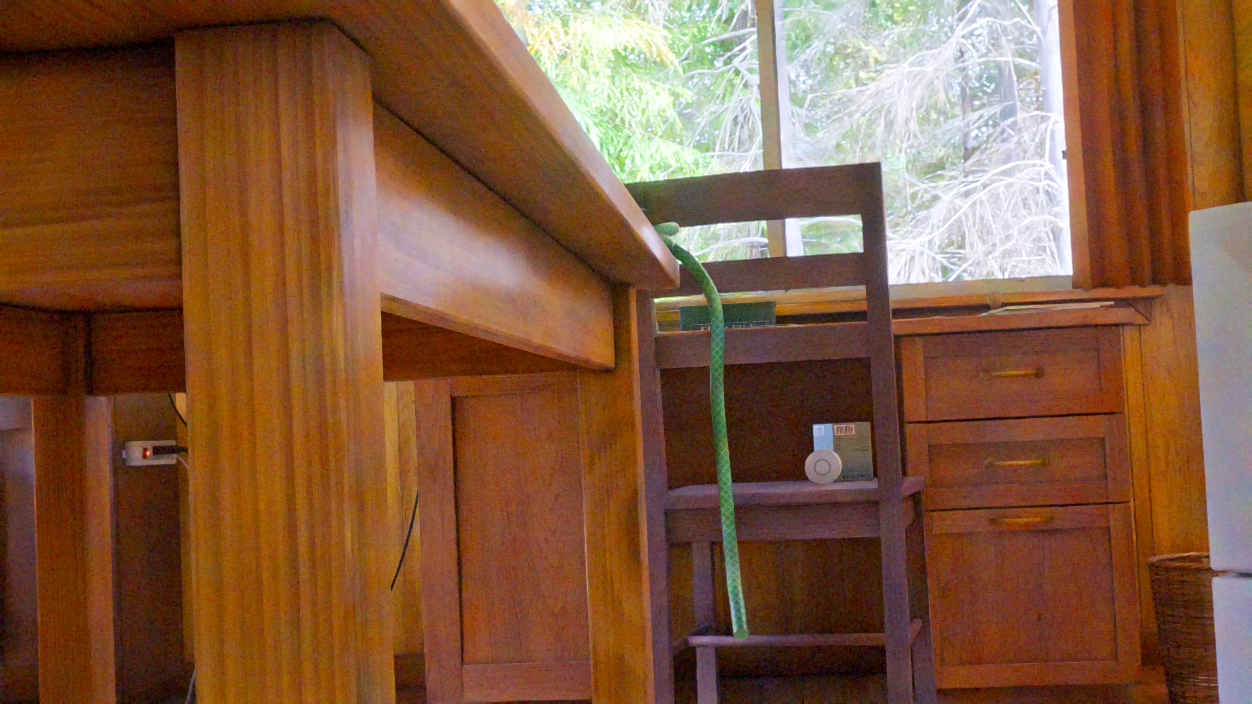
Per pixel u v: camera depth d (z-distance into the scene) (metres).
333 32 0.585
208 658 0.575
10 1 0.545
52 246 0.608
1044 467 2.953
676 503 2.534
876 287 2.443
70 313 1.737
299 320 0.577
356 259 0.601
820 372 3.536
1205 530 3.514
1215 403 1.672
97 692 1.715
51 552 1.715
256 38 0.583
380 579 0.611
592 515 1.657
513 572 3.045
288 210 0.579
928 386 2.981
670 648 2.527
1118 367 2.940
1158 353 3.542
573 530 3.037
